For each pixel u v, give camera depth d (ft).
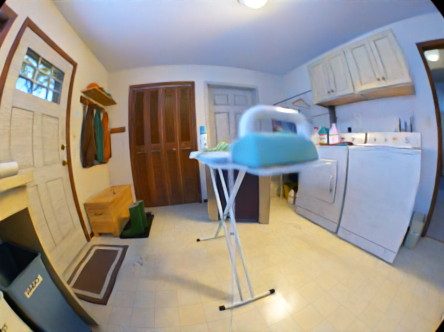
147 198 7.609
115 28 3.060
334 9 2.093
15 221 0.674
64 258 2.325
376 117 3.546
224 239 4.715
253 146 0.919
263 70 8.138
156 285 2.666
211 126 8.401
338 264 2.579
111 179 6.867
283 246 3.951
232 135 8.793
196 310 2.073
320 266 2.752
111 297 1.979
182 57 6.350
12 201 0.539
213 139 8.525
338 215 3.809
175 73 7.071
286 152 1.005
